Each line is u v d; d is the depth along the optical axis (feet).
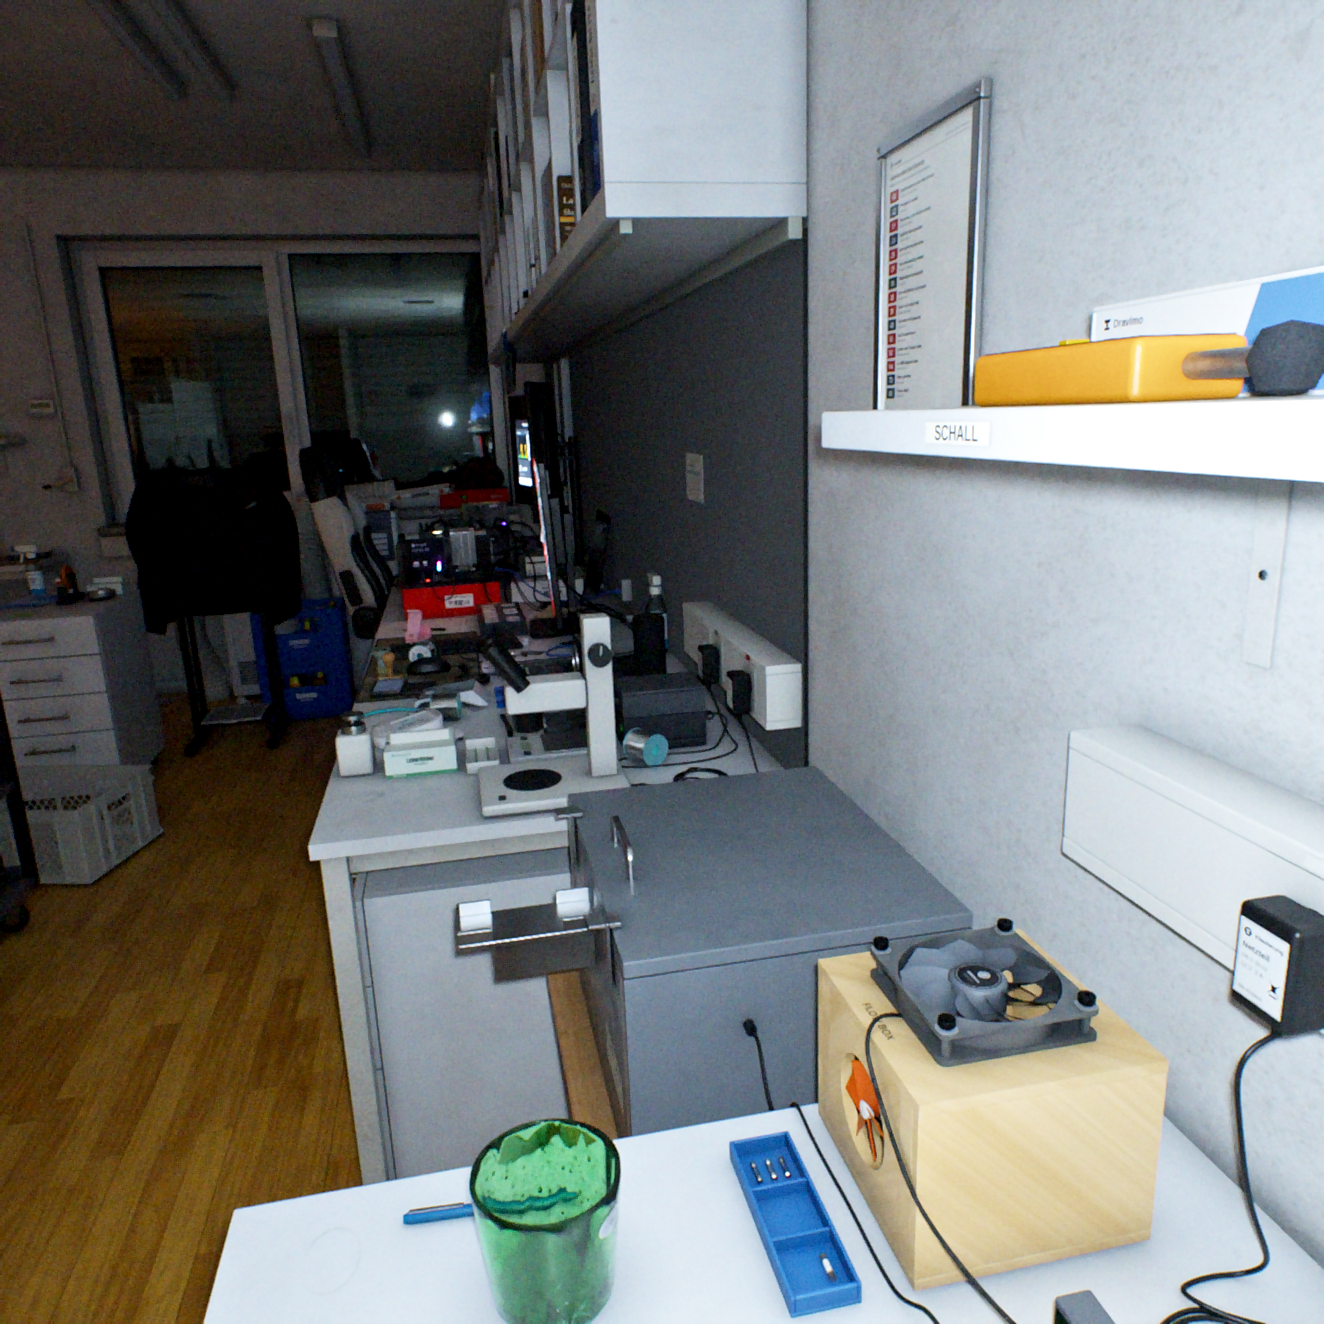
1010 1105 2.118
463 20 10.389
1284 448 1.063
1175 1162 2.545
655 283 7.014
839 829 4.070
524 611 10.805
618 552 11.096
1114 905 2.903
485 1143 5.889
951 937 2.570
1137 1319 2.120
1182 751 2.509
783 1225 2.383
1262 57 2.147
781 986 3.282
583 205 5.384
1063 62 2.802
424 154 15.516
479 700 7.257
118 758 12.075
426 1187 2.558
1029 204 3.015
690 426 7.321
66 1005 8.034
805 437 5.025
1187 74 2.358
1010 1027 2.194
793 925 3.330
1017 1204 2.187
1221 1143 2.557
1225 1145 2.543
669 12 4.445
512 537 12.516
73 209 15.601
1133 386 1.527
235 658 16.692
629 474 9.987
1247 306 1.704
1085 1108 2.163
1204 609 2.450
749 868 3.756
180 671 17.529
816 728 5.282
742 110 4.604
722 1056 3.298
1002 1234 2.198
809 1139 2.672
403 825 5.190
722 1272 2.272
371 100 12.837
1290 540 2.181
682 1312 2.176
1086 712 2.954
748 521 6.085
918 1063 2.201
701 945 3.228
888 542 4.202
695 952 3.190
